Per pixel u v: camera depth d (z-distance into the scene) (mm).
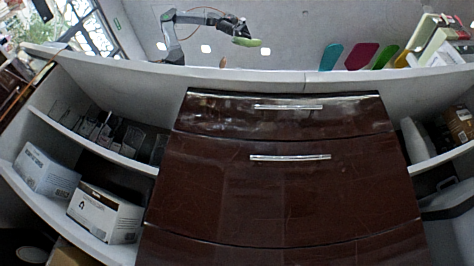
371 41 3412
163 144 695
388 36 3311
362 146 347
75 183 295
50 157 279
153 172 302
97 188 281
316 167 318
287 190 280
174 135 364
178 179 281
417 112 632
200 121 403
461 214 178
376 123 392
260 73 486
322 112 432
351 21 3129
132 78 501
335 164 320
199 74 474
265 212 243
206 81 475
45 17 1317
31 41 7587
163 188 258
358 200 248
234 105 448
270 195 272
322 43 3472
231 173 307
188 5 3015
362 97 463
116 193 445
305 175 305
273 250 181
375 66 3522
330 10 3006
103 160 548
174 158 318
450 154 294
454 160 513
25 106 302
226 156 337
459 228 158
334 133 382
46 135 366
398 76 464
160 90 528
